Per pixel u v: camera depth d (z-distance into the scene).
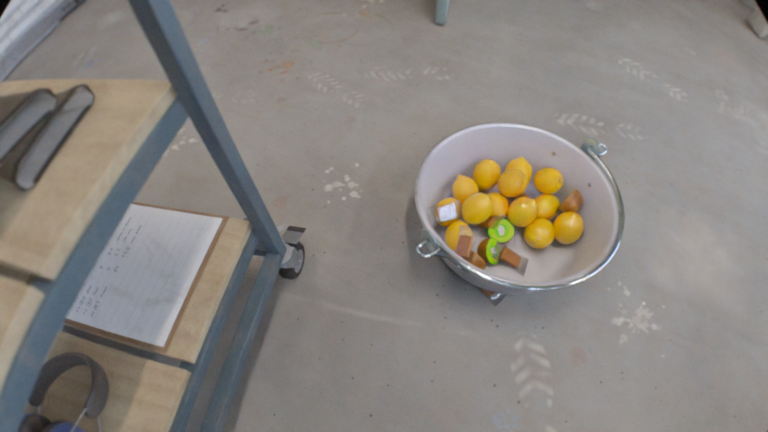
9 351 0.232
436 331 0.715
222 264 0.563
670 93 1.090
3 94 0.399
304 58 1.217
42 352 0.257
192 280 0.544
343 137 1.008
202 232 0.590
